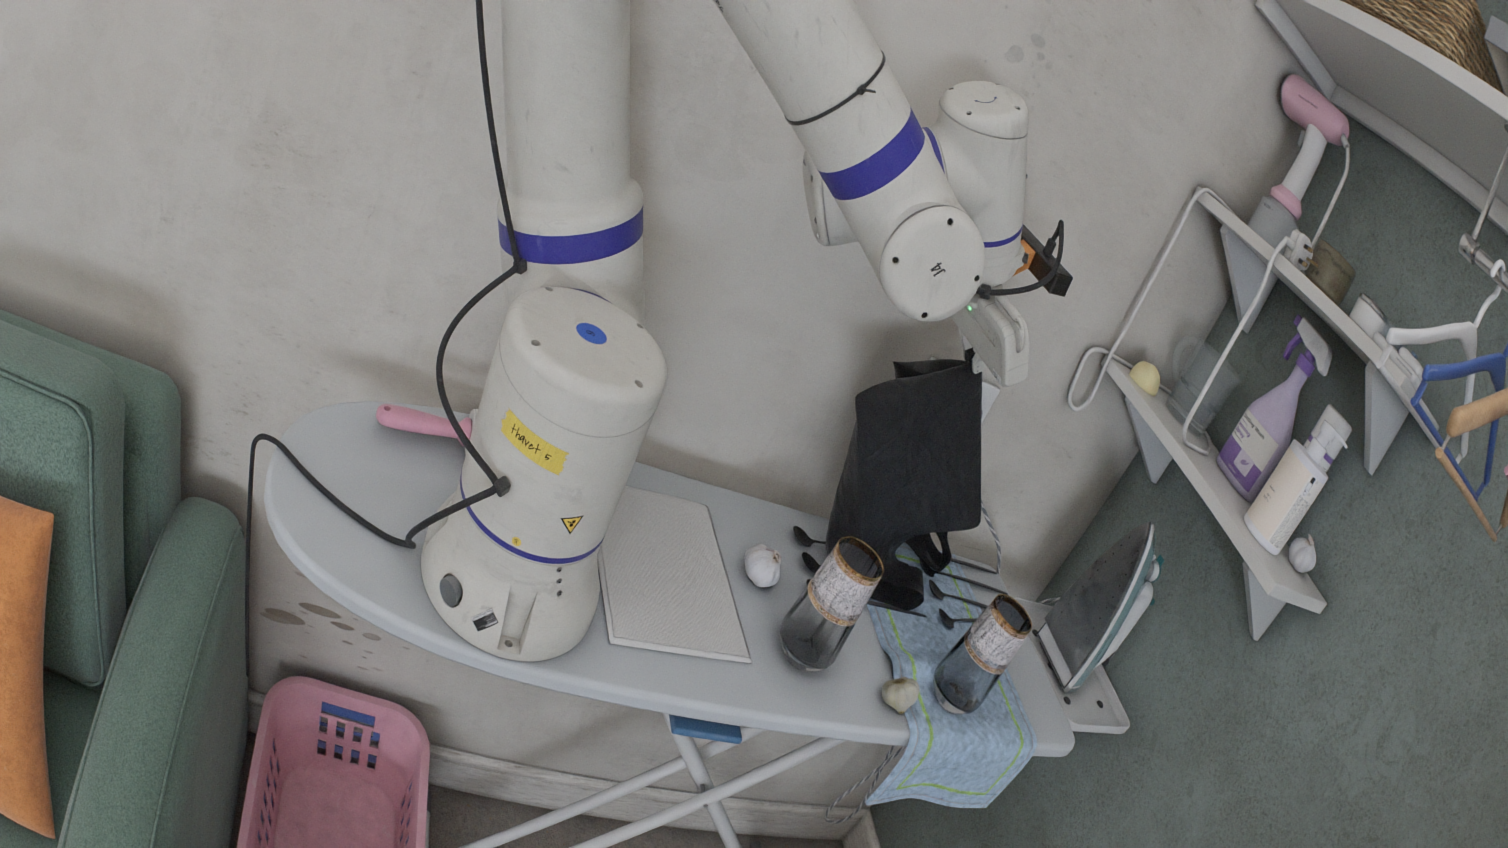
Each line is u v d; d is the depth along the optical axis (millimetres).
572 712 1488
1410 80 709
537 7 667
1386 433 862
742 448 1227
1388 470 879
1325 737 882
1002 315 895
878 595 1139
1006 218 833
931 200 662
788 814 1804
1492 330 715
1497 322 706
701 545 1049
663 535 1027
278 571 1193
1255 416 1065
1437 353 814
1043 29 950
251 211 885
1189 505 1255
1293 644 985
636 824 1228
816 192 808
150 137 790
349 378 1043
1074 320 1212
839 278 1104
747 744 1636
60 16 654
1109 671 1337
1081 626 1210
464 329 1042
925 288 692
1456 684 686
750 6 576
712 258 1056
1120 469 1414
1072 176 1075
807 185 852
